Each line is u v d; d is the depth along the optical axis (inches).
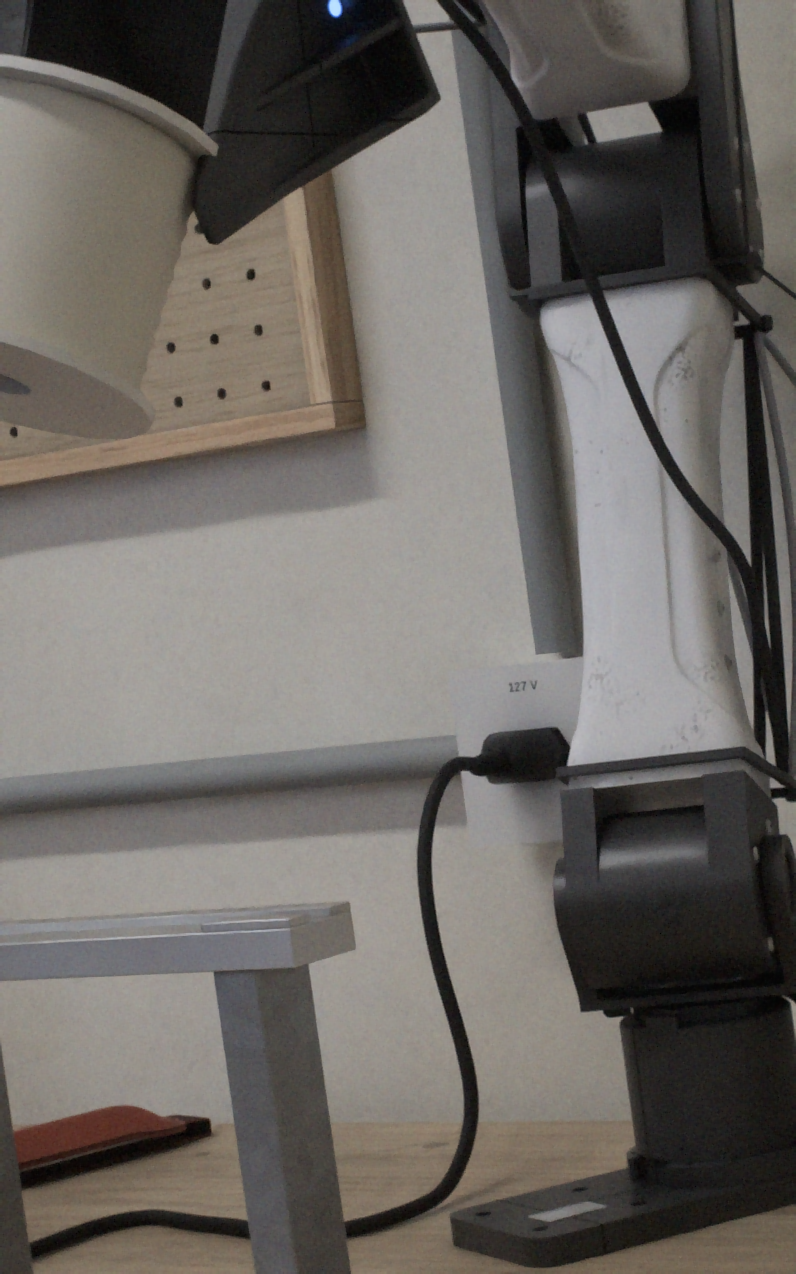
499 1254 40.36
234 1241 43.70
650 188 43.11
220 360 52.16
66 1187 49.61
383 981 52.52
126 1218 45.61
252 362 51.78
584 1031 50.28
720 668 41.36
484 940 51.24
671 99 43.34
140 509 54.52
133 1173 50.06
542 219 43.49
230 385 52.10
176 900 54.98
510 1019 51.10
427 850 45.37
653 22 42.28
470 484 50.46
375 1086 52.85
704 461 42.57
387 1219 43.10
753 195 44.56
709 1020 41.43
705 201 43.19
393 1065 52.59
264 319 51.54
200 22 31.63
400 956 52.26
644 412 41.38
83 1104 56.76
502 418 49.97
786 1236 39.47
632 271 42.81
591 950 40.79
